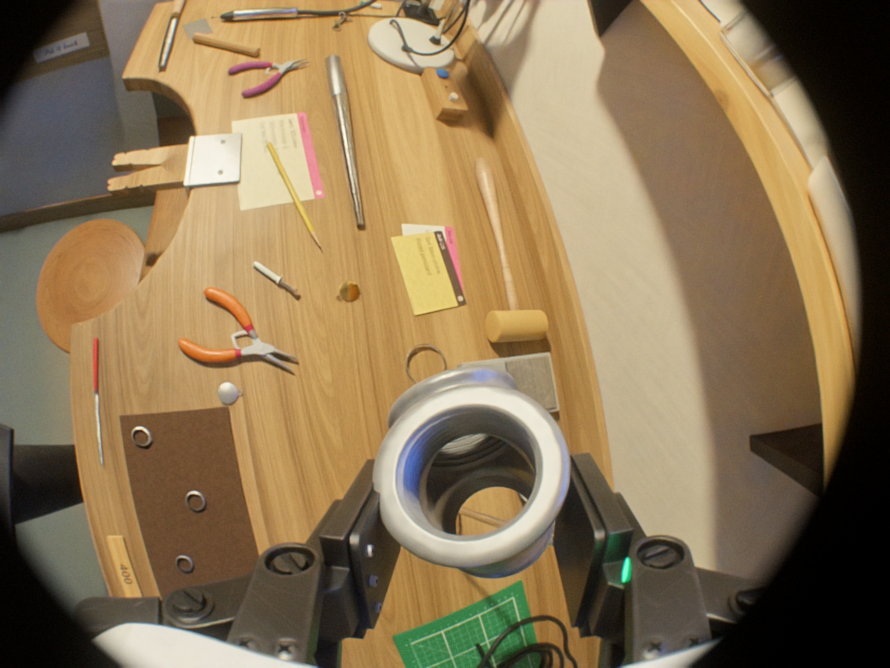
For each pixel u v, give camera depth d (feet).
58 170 2.984
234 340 1.299
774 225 0.734
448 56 2.013
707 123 0.881
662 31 0.917
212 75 1.593
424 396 0.391
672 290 1.135
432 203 1.726
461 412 0.313
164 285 1.288
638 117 1.145
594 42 1.232
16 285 3.321
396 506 0.270
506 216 1.835
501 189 1.877
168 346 1.238
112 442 1.073
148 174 1.365
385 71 1.906
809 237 0.351
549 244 1.670
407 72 1.951
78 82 2.124
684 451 1.078
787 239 0.392
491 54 1.925
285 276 1.441
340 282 1.499
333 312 1.459
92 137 2.809
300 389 1.345
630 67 1.109
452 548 0.239
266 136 1.581
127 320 1.209
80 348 1.116
